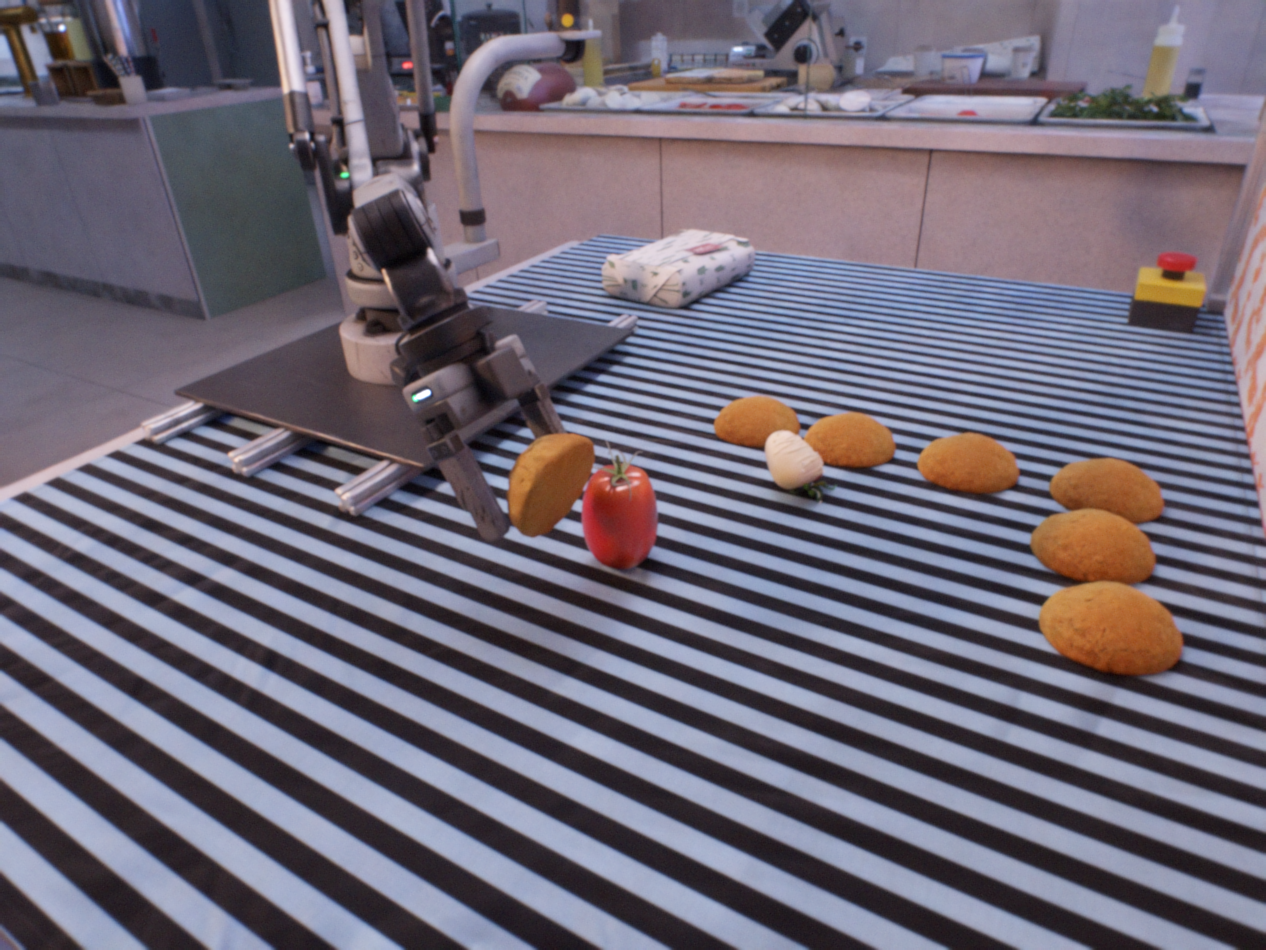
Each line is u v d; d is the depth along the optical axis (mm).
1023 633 501
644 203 2217
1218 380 811
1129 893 353
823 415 774
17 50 3832
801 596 541
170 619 543
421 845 388
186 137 3316
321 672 494
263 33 5931
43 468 2414
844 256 2008
